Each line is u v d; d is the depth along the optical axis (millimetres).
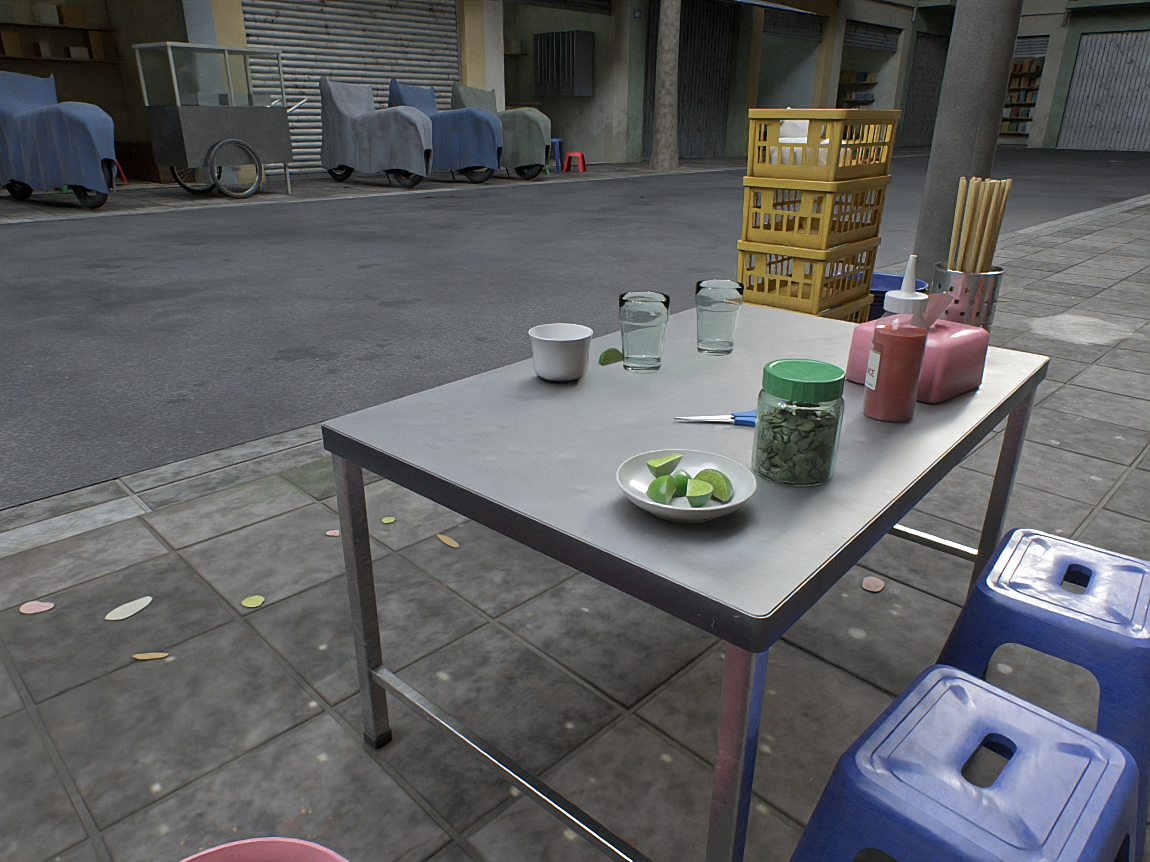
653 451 743
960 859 610
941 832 623
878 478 756
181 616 1312
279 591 1381
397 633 1272
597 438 844
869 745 704
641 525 667
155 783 986
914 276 851
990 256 1080
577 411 920
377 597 1365
